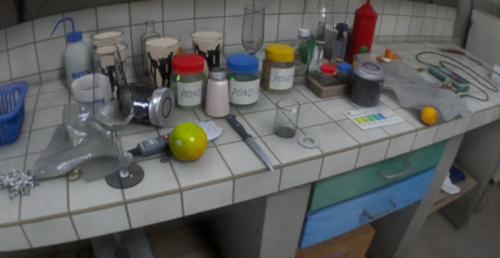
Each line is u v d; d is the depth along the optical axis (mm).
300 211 850
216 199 647
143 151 651
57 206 532
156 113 712
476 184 1464
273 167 665
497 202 1804
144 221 602
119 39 880
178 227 1419
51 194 554
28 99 838
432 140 885
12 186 554
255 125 786
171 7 994
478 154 1457
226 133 752
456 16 1568
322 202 856
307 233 906
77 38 804
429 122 822
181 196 607
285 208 817
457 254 1485
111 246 989
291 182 711
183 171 638
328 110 867
